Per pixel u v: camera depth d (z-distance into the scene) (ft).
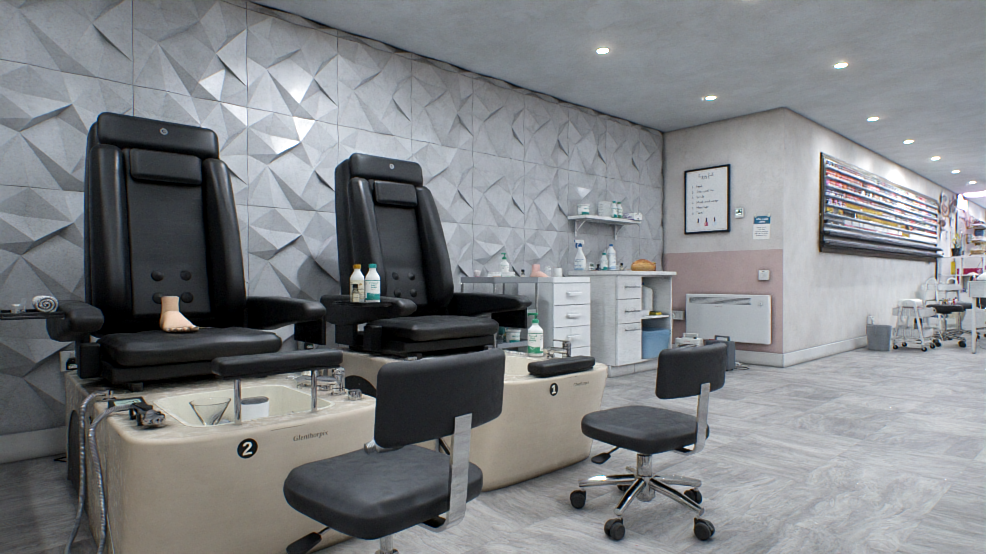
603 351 15.022
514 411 6.704
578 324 13.982
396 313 7.800
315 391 5.092
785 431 9.595
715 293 18.056
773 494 6.785
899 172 24.895
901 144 21.091
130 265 7.275
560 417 7.234
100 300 6.750
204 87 9.671
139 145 7.577
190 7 9.531
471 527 5.897
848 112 17.036
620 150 17.757
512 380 6.700
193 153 8.020
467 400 3.496
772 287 16.756
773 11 10.605
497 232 14.273
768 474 7.481
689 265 18.706
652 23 11.097
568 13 10.675
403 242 10.083
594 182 16.807
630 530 5.819
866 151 21.710
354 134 11.613
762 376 15.038
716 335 16.432
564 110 15.942
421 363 3.257
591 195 16.709
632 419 6.053
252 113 10.269
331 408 5.254
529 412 6.812
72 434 6.997
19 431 8.133
